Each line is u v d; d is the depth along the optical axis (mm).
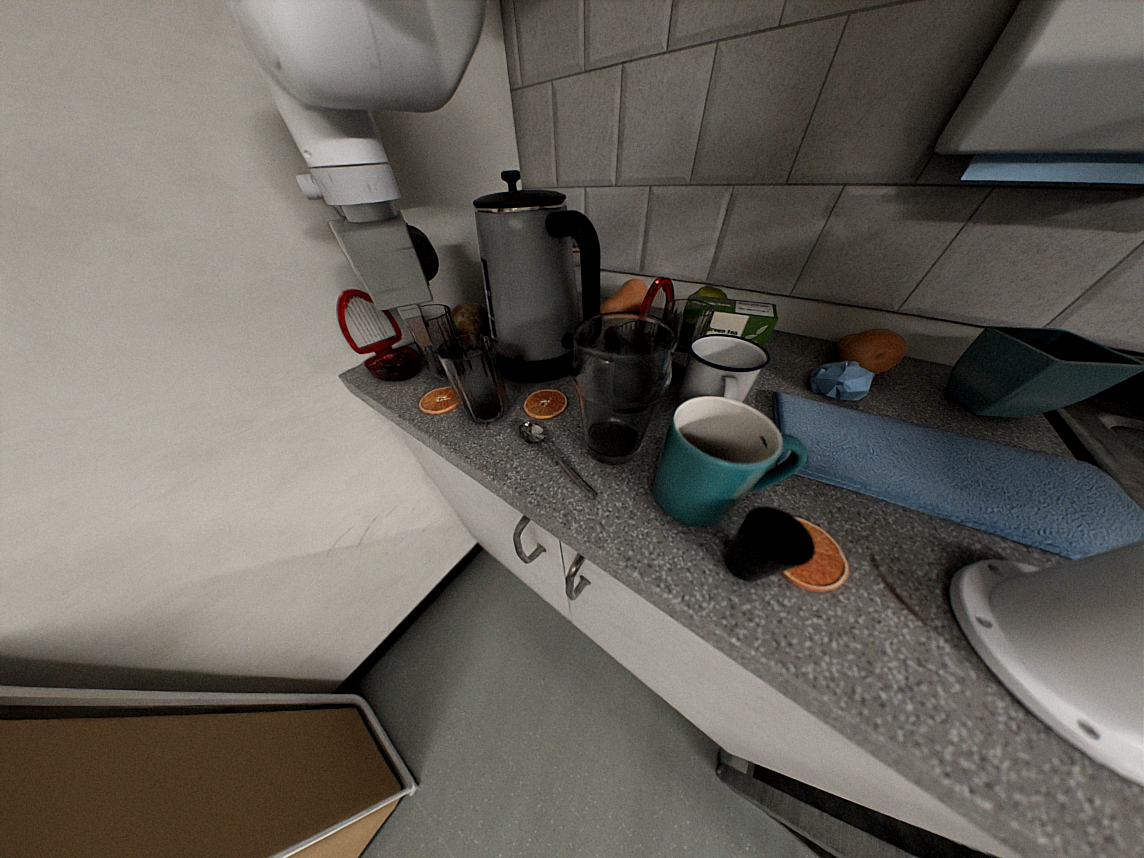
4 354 259
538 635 929
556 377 426
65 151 245
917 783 157
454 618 976
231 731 481
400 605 888
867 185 359
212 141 305
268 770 479
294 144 354
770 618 195
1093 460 281
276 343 417
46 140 237
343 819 508
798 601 202
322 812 490
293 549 554
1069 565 159
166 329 331
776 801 478
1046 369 266
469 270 623
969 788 136
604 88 455
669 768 705
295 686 685
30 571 316
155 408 348
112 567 369
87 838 279
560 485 287
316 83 179
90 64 238
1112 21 179
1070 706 146
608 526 252
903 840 496
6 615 313
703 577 217
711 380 310
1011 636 168
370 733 759
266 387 427
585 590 474
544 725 774
